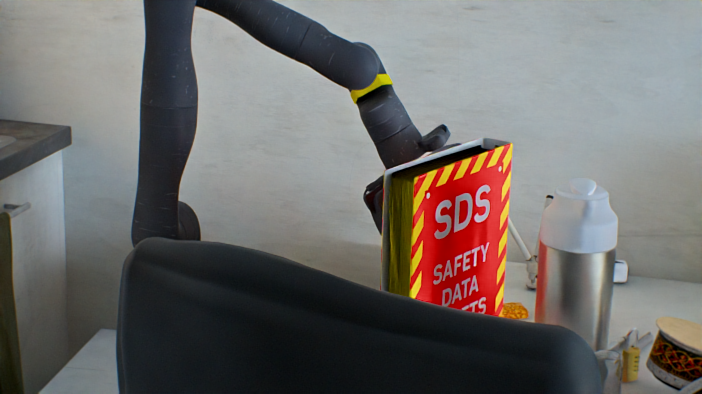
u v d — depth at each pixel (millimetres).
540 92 2466
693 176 2429
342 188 2621
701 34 2361
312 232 2663
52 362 2819
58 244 2791
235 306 1276
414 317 1205
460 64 2493
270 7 2169
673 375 1900
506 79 2477
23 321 2682
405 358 1206
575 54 2430
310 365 1248
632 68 2409
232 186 2685
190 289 1311
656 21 2376
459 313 1202
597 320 1903
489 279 2128
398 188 1941
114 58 2683
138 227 2263
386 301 1219
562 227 1869
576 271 1876
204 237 2731
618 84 2423
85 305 2850
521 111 2485
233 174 2677
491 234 2107
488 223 2093
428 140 2164
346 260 2659
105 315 2843
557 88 2455
